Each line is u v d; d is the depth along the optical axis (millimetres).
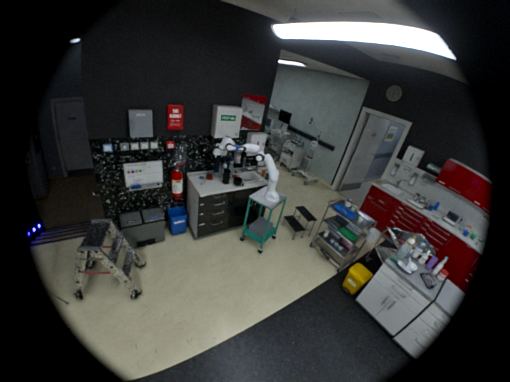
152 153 2470
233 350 1852
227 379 1617
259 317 2198
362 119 4396
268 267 2832
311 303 2455
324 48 3057
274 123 6827
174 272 2484
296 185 5189
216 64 2350
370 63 3828
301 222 3876
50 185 4462
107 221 1981
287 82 6069
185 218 2952
